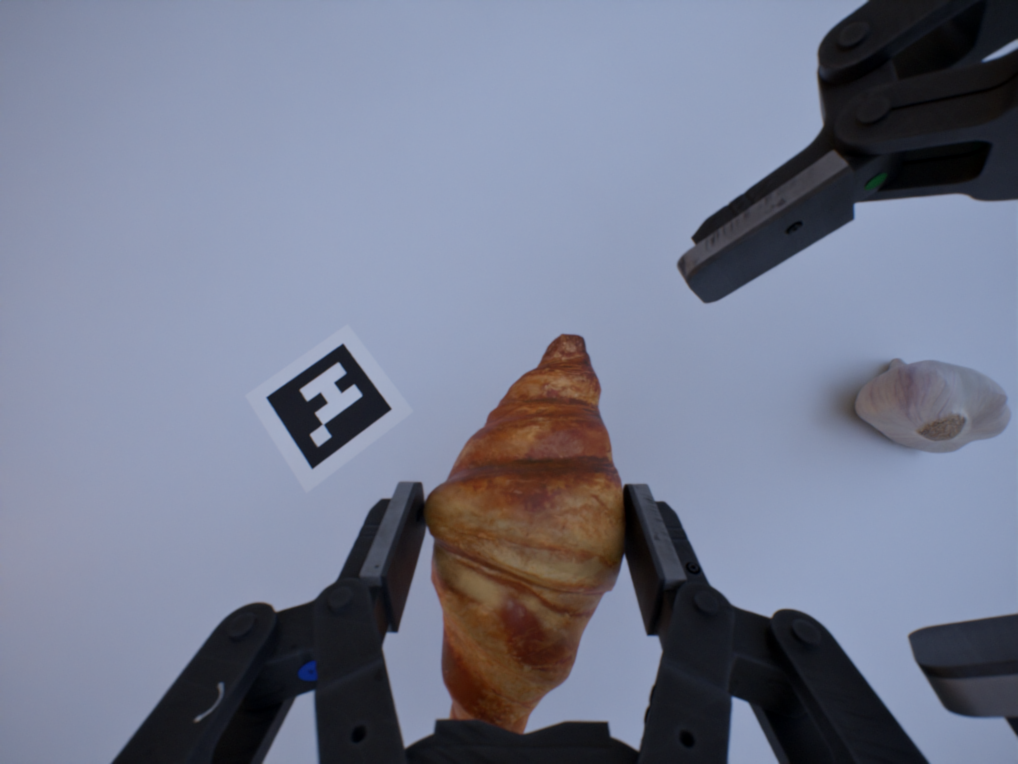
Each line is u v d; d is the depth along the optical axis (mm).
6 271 329
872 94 82
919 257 310
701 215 327
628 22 393
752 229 93
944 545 252
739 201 100
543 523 110
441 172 346
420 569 256
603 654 240
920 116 77
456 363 295
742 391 284
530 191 338
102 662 246
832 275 308
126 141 366
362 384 292
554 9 401
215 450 282
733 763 223
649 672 236
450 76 379
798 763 82
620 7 399
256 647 83
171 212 342
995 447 268
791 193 90
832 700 75
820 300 302
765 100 360
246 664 80
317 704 70
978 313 296
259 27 405
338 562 258
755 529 257
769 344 293
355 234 330
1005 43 88
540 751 69
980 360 285
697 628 87
